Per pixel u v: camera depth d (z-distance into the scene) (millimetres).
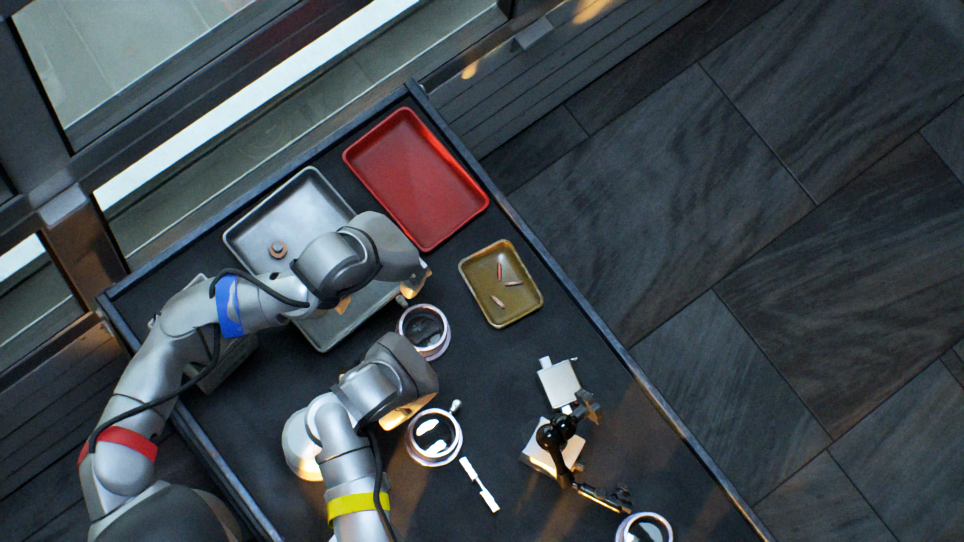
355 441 1904
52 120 1915
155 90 2054
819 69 3326
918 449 3140
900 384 3171
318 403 1913
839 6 3362
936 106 3317
